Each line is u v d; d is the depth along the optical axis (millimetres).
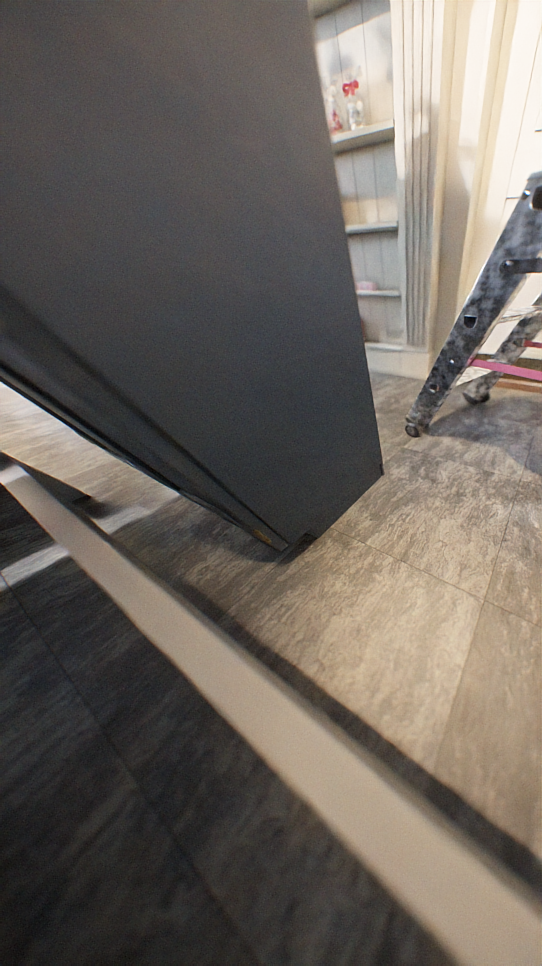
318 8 734
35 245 145
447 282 1130
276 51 200
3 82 122
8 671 373
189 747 312
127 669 375
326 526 574
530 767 299
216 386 257
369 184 992
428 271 1058
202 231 203
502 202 928
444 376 700
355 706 342
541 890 238
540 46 688
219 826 267
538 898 162
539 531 581
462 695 351
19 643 402
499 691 354
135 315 189
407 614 436
